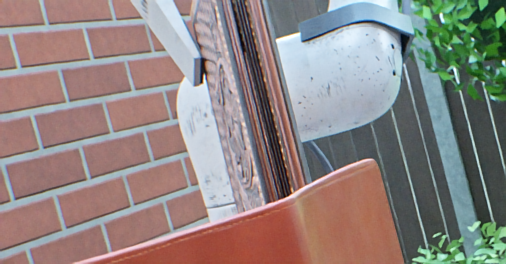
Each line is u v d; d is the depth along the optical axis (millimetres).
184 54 524
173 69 2366
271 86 450
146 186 2194
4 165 1803
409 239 4782
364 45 787
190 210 2333
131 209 2131
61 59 2000
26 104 1884
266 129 452
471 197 4652
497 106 4546
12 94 1853
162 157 2267
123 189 2118
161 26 540
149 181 2207
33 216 1852
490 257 3283
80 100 2035
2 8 1862
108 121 2109
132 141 2175
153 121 2259
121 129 2146
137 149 2186
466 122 4599
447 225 4719
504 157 4585
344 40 786
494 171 4612
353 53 784
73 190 1970
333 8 804
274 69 452
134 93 2210
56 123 1955
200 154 807
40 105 1920
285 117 451
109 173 2083
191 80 527
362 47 786
